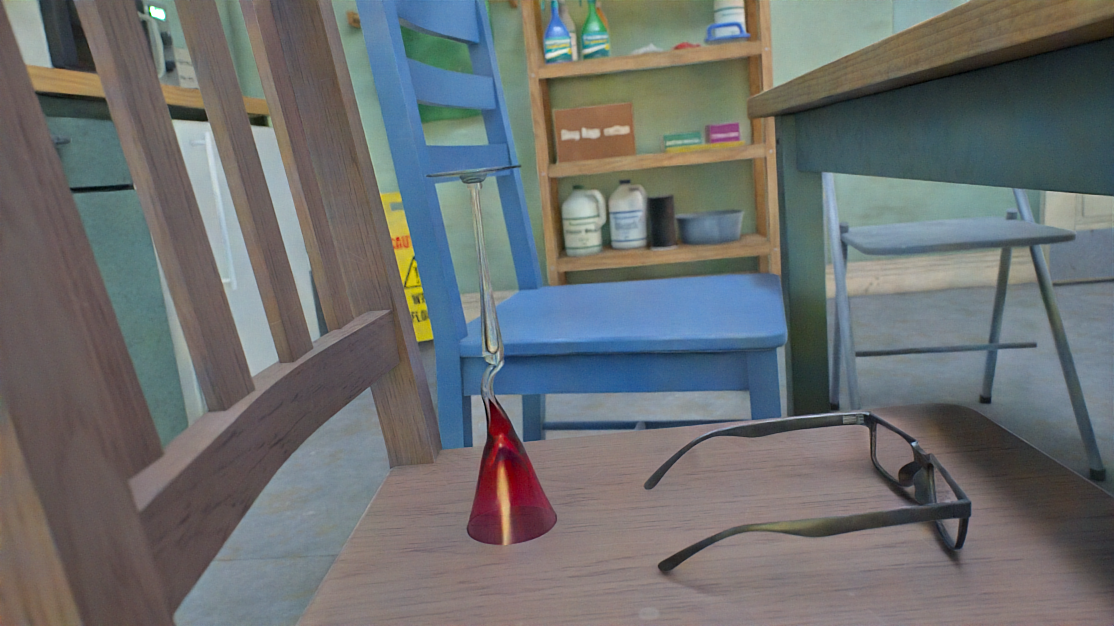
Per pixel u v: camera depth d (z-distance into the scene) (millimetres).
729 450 553
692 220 2966
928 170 742
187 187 350
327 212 551
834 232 1673
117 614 215
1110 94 460
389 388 575
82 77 1403
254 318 1872
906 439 454
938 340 2444
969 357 2237
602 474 533
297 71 533
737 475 510
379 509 513
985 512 430
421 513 500
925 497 430
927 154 741
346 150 543
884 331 2617
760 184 3140
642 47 3144
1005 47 466
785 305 1371
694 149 2894
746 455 541
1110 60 458
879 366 2237
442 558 439
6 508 197
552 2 2877
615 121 2927
